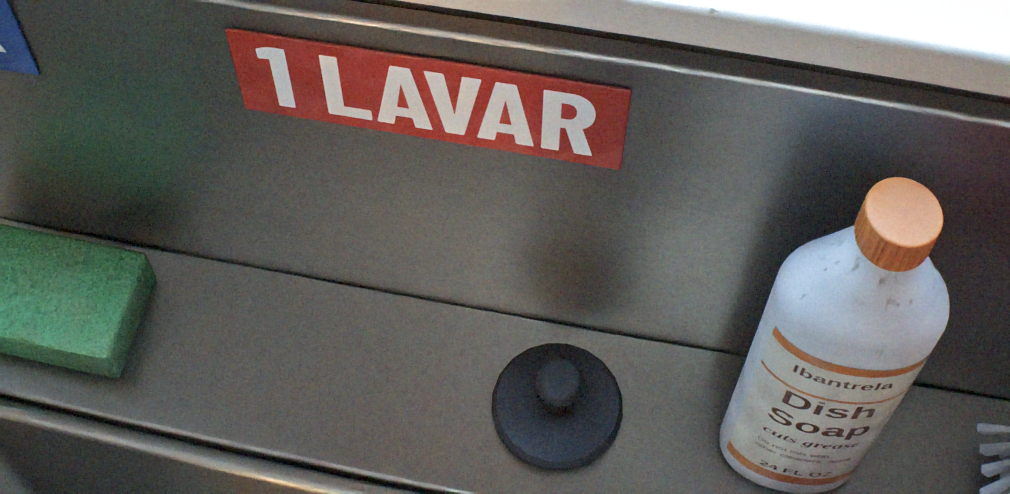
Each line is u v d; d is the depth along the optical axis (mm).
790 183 526
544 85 506
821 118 487
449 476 621
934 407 631
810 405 525
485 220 604
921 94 473
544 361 646
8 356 666
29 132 634
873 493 606
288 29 518
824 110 483
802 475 584
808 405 526
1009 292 554
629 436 630
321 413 643
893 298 460
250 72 544
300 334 670
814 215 540
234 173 621
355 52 516
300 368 658
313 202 626
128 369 660
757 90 483
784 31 432
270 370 658
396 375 654
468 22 501
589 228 589
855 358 484
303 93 548
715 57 487
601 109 511
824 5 432
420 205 606
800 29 429
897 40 423
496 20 515
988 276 548
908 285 457
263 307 680
